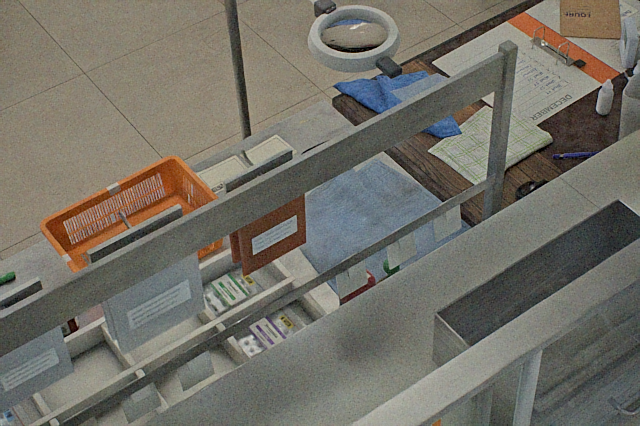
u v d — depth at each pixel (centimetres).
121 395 167.5
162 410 187.4
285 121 244.1
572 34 271.6
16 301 151.1
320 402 171.6
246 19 406.9
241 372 176.1
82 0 419.2
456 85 173.6
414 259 214.5
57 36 404.3
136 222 224.1
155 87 382.0
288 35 399.3
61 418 188.0
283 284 204.6
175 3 415.5
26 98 380.7
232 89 379.6
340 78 381.4
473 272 188.5
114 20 409.7
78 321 205.9
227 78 383.8
